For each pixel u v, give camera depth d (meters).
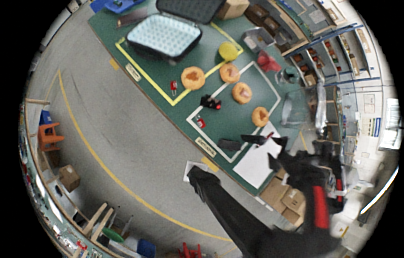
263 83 0.473
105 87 0.832
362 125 0.735
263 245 0.071
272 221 1.751
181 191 1.164
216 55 0.403
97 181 0.852
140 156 1.022
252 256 0.066
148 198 1.062
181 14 0.264
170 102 0.375
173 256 1.102
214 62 0.404
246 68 0.443
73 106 0.669
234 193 1.353
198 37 0.313
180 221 1.186
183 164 1.150
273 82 0.492
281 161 0.324
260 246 0.078
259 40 0.448
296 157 0.324
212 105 0.391
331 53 0.632
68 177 0.516
